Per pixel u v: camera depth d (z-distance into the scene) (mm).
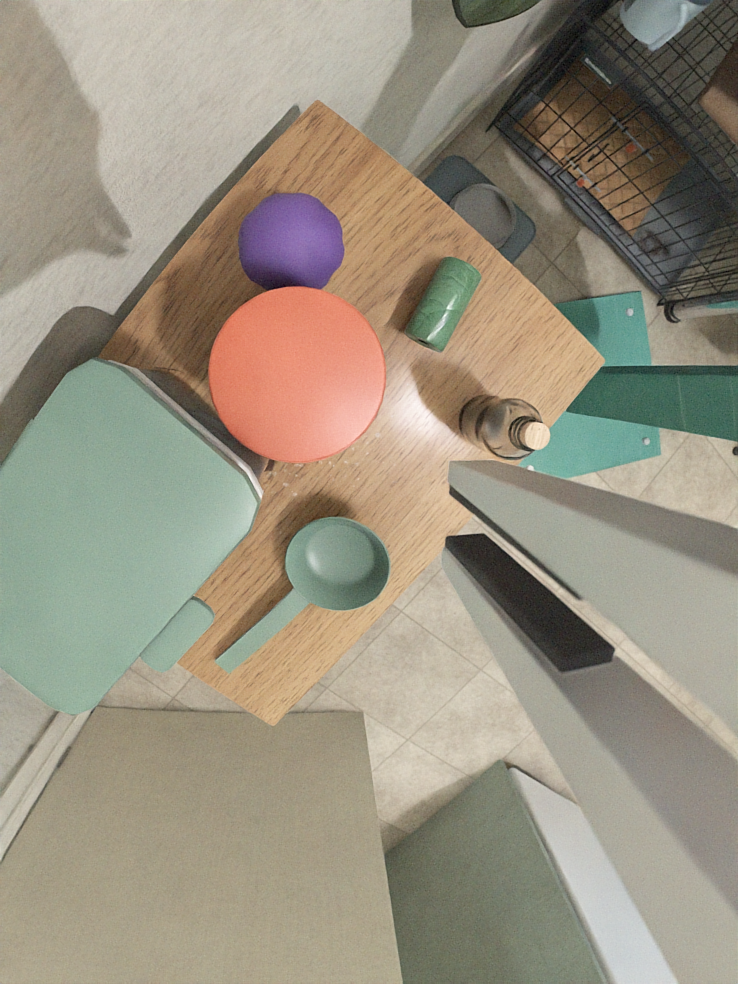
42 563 235
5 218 188
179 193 313
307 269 289
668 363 1224
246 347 241
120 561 237
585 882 1018
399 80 488
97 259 287
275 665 403
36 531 231
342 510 380
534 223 1128
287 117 353
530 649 50
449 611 1323
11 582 236
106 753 1126
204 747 1186
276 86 299
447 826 1393
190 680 1320
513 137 1076
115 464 228
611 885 1080
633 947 845
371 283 348
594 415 1080
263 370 244
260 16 217
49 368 334
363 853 882
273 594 390
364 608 398
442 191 1104
